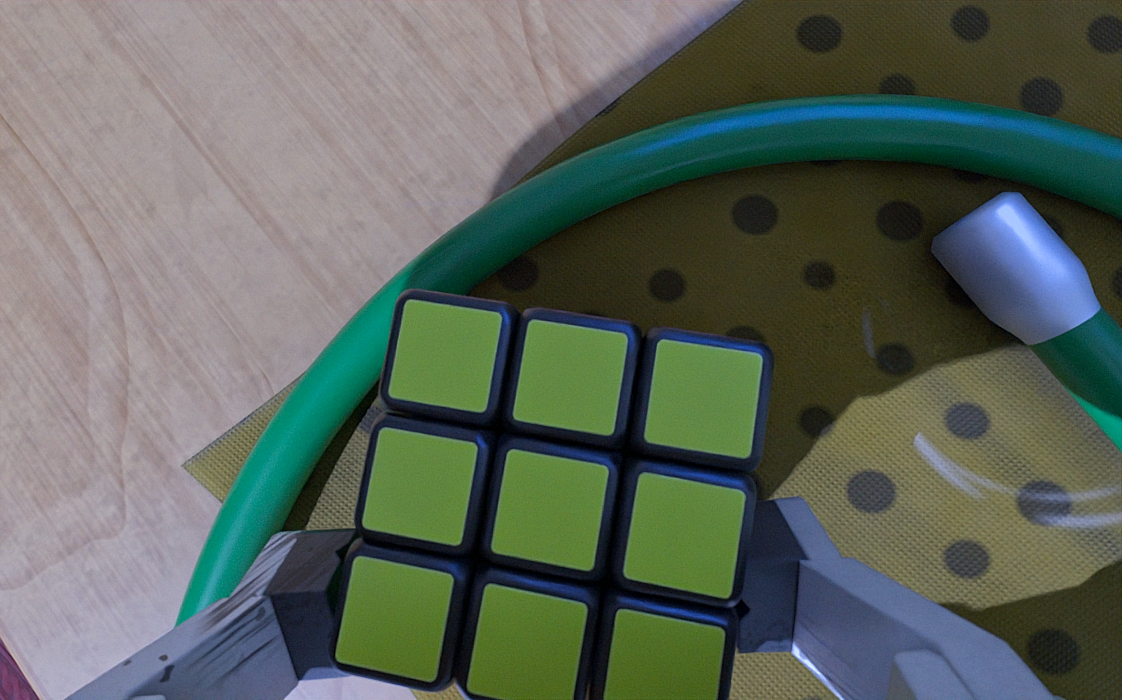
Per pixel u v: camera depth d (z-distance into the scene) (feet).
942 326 0.450
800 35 0.481
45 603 0.483
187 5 0.530
